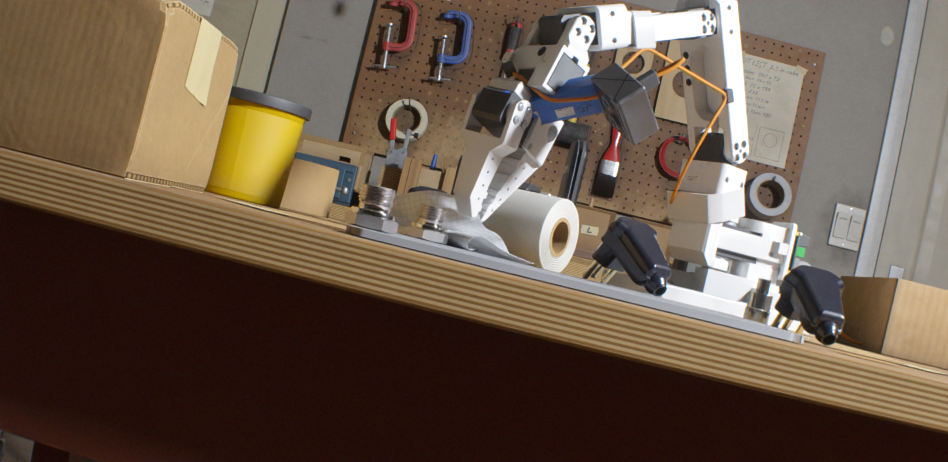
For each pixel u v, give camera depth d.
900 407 0.499
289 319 0.560
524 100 0.734
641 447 0.548
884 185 2.723
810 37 2.756
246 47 2.861
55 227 0.568
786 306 0.660
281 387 0.559
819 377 0.502
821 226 2.744
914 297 0.859
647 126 0.716
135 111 0.554
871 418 0.541
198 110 0.650
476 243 0.744
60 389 0.566
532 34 0.788
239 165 0.800
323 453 0.557
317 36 2.831
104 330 0.566
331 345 0.558
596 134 2.757
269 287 0.561
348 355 0.558
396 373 0.556
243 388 0.560
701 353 0.506
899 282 0.862
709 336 0.506
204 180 0.702
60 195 0.526
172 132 0.609
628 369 0.549
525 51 0.775
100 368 0.565
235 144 0.799
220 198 0.669
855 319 0.963
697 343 0.506
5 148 0.556
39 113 0.555
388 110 2.753
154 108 0.568
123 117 0.554
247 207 0.597
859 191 2.740
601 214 2.244
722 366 0.505
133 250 0.566
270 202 0.822
